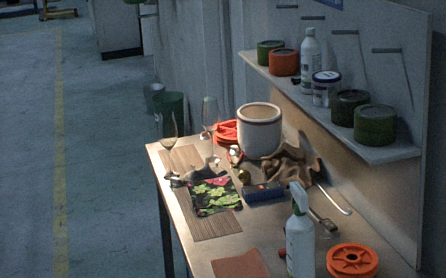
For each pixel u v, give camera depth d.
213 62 4.288
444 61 1.489
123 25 7.999
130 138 5.365
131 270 3.458
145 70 7.433
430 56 1.484
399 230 1.723
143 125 5.644
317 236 1.867
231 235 1.913
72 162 4.973
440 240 1.609
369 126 1.581
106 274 3.442
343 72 1.955
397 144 1.597
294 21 2.328
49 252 3.710
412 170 1.612
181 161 2.473
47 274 3.490
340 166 2.074
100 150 5.163
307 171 2.193
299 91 2.071
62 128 5.749
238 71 4.314
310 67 1.996
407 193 1.653
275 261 1.761
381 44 1.689
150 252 3.617
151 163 2.504
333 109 1.753
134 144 5.226
